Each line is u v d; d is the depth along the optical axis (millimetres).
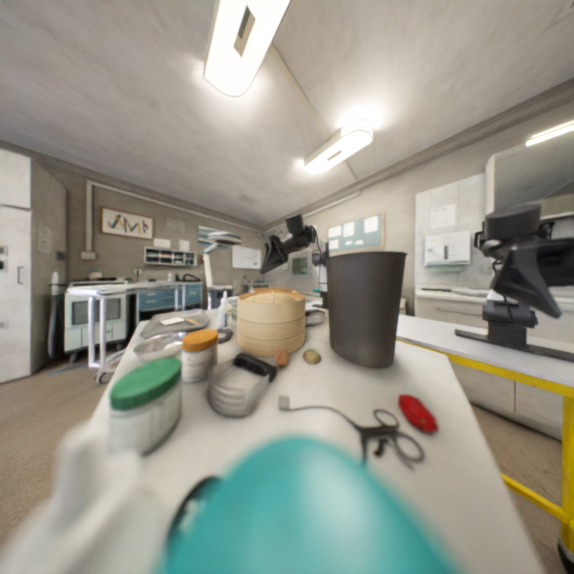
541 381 296
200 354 270
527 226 248
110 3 662
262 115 1123
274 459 54
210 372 248
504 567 100
